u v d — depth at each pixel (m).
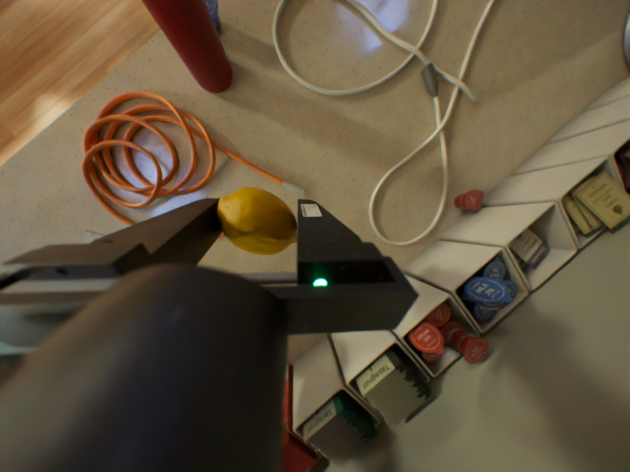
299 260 0.057
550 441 0.149
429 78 0.256
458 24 0.262
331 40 0.242
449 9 0.257
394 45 0.254
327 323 0.062
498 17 0.268
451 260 0.247
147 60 0.218
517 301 0.229
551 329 0.198
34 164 0.219
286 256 0.279
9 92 0.849
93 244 0.061
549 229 0.235
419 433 0.204
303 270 0.060
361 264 0.060
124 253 0.057
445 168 0.288
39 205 0.226
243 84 0.236
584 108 0.312
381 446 0.218
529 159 0.307
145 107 0.220
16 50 0.830
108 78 0.216
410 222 0.300
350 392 0.214
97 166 0.228
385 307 0.058
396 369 0.196
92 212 0.235
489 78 0.281
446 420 0.198
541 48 0.285
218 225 0.123
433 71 0.253
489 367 0.208
